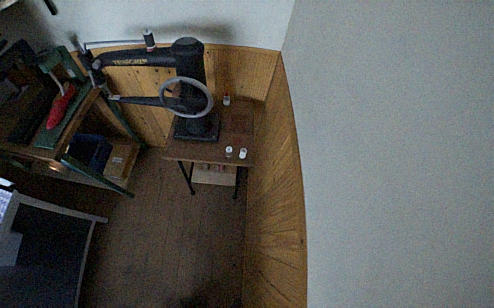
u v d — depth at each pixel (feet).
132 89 3.203
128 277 3.480
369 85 0.660
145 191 4.636
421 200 0.383
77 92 2.389
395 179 0.502
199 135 2.604
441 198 0.316
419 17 0.350
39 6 1.432
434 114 0.355
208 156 2.551
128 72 2.806
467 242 0.216
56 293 2.419
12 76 2.510
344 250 0.719
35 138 1.985
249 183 4.665
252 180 4.259
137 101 2.187
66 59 1.996
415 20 0.369
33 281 2.397
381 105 0.591
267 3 1.745
